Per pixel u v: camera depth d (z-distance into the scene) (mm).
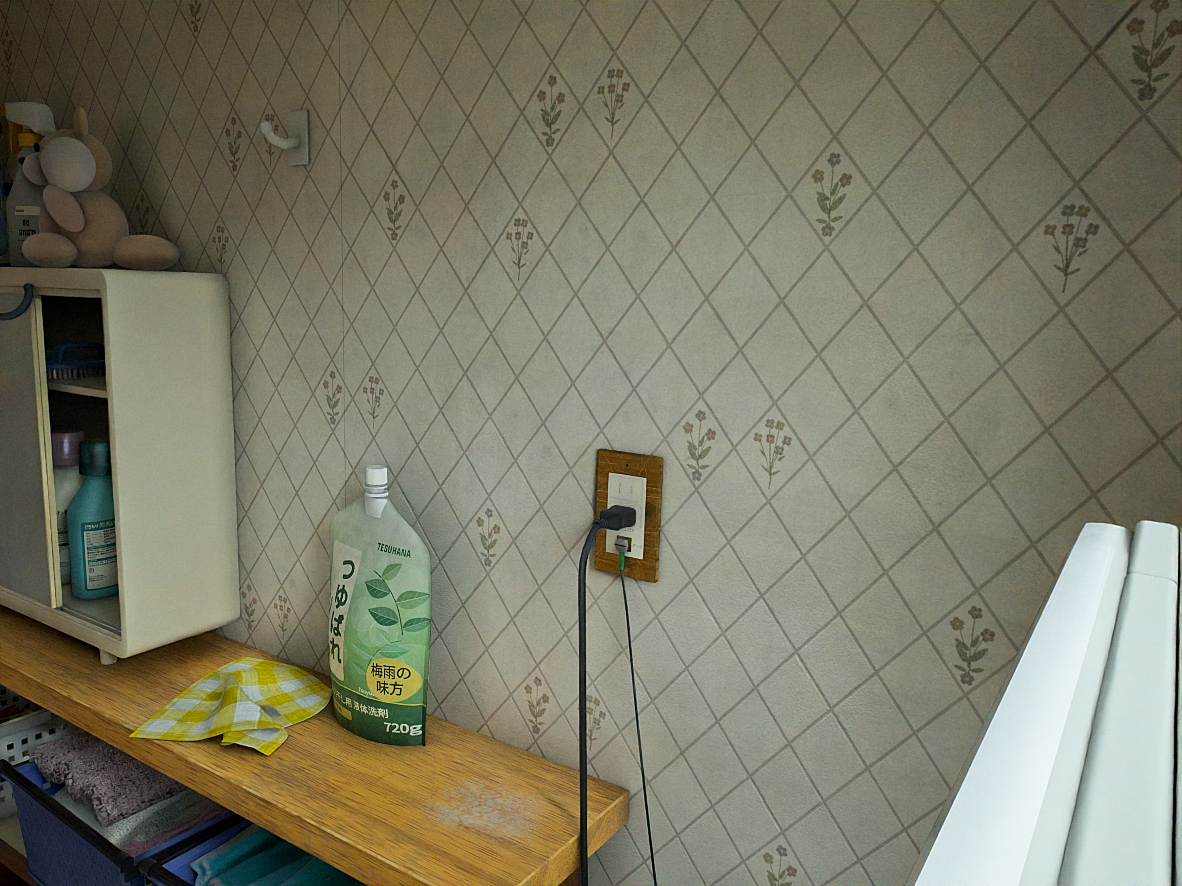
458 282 930
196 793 1156
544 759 938
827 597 749
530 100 852
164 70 1161
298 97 1028
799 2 701
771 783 800
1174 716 181
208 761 914
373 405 1023
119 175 1247
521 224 876
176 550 1121
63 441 1294
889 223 684
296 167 1045
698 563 813
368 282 1003
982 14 632
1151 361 602
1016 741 162
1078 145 610
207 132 1128
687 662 833
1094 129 603
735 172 748
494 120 879
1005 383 653
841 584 741
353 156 991
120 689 1068
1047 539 651
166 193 1191
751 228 746
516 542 930
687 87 762
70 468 1278
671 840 868
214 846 1007
